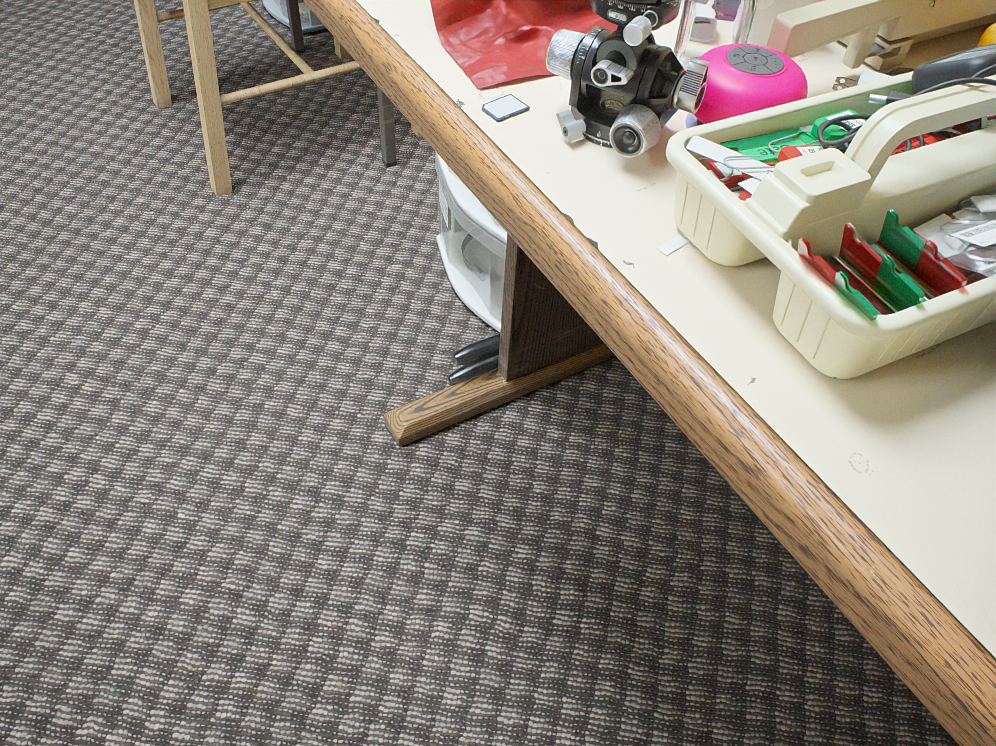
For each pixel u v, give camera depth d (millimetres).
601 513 1253
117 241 1619
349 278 1577
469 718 1043
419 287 1569
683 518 1253
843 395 451
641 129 554
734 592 1175
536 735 1033
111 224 1652
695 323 483
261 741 1013
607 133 593
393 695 1058
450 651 1099
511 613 1139
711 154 499
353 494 1256
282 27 2230
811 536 405
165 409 1348
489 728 1036
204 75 1540
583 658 1101
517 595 1157
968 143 508
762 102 566
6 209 1669
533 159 587
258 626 1111
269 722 1029
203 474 1268
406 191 1768
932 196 485
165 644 1089
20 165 1768
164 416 1338
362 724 1032
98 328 1461
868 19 638
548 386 1418
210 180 1727
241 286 1549
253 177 1777
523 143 600
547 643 1113
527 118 622
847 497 406
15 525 1195
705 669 1099
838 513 400
